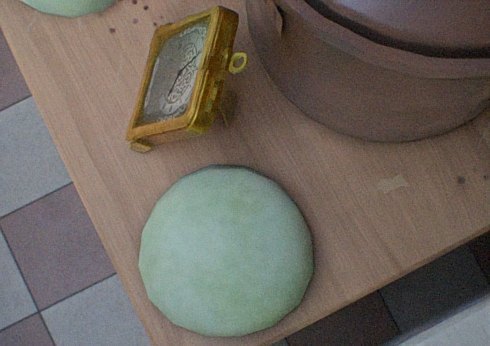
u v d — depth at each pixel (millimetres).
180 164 779
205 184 727
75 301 1375
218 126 786
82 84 793
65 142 783
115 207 773
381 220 770
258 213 712
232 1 807
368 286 760
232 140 783
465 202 773
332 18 522
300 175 777
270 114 787
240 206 712
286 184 776
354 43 512
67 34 802
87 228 1396
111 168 779
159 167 779
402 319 1369
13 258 1387
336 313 1371
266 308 713
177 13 805
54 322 1369
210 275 701
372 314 1370
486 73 513
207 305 707
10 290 1378
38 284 1380
